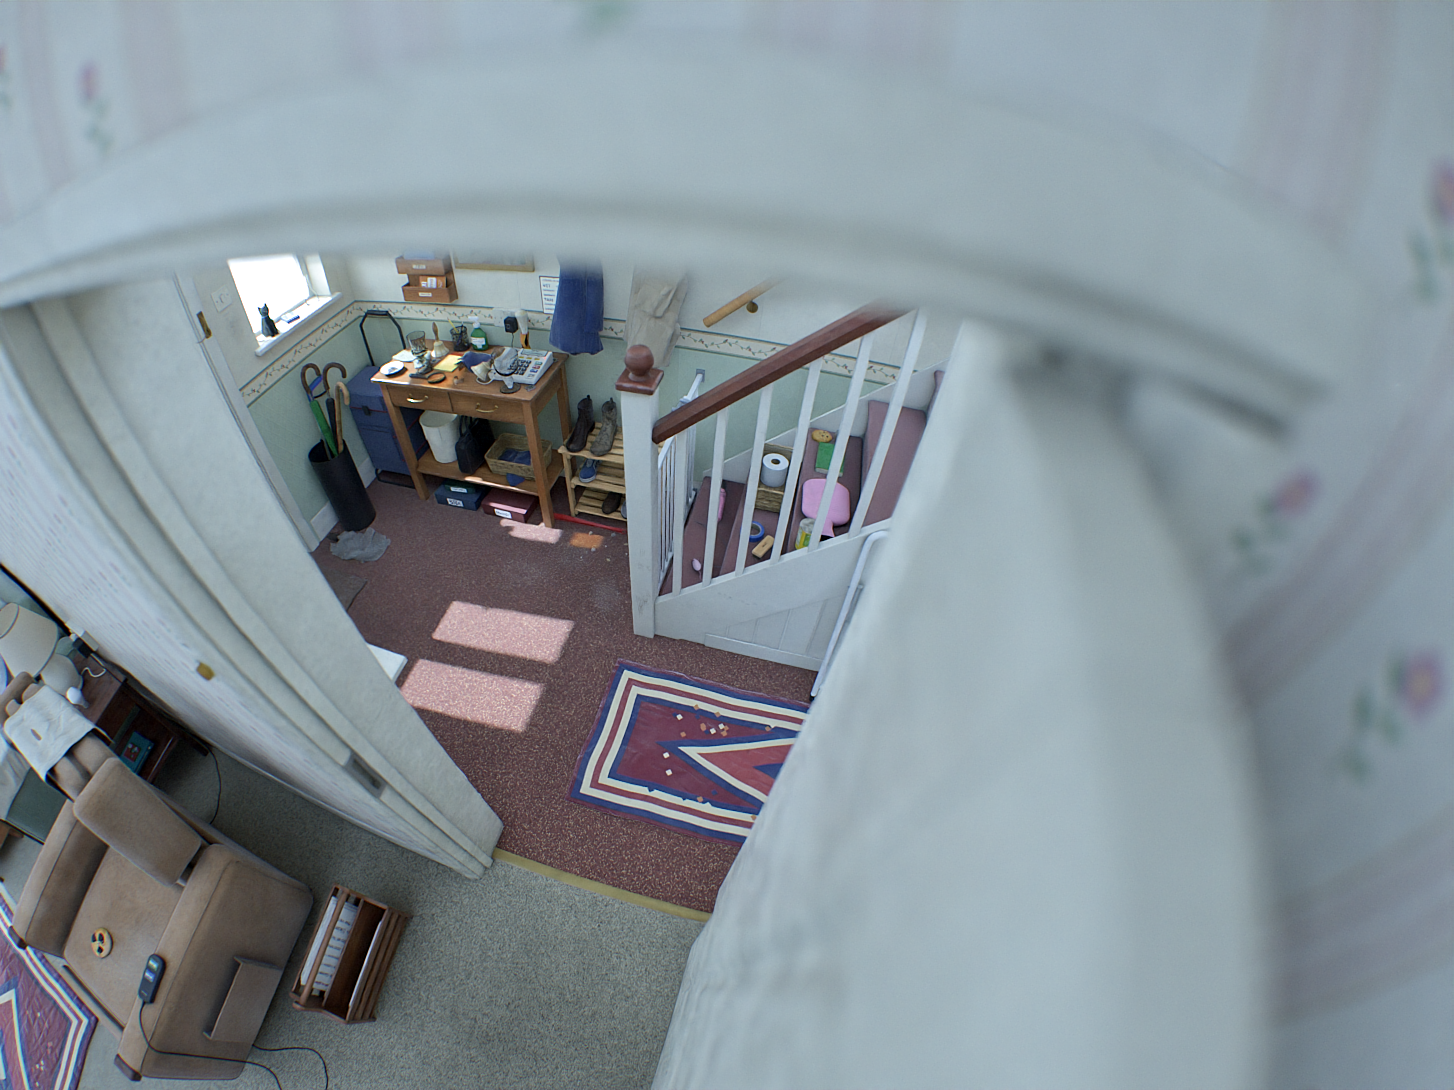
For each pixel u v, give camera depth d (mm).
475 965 1548
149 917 1093
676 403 2599
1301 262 84
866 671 248
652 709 2213
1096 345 133
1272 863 132
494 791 1966
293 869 1681
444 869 1757
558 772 2030
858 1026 121
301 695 822
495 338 2576
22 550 961
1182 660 81
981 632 126
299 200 151
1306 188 80
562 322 2195
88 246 179
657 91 113
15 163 157
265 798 1846
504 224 154
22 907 851
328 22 118
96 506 446
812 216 127
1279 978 101
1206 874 56
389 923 1462
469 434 2693
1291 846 126
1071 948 58
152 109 141
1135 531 102
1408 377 92
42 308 315
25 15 82
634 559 2084
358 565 2662
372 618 2454
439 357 2509
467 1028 1404
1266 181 86
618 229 148
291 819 1807
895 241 127
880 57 107
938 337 2033
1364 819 94
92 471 429
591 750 2084
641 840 1873
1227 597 185
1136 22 76
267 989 1205
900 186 115
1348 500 133
